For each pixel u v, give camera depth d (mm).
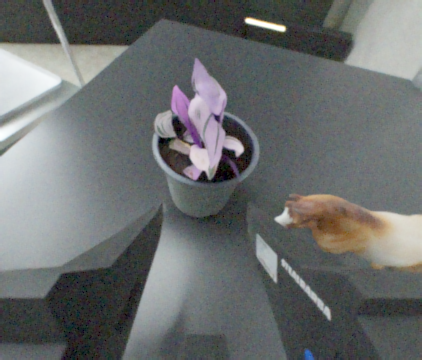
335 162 393
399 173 392
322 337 60
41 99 1033
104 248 79
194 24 1899
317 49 2011
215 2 1790
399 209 348
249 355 227
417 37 1128
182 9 1794
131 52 540
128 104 430
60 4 1647
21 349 51
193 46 585
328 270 57
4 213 286
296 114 461
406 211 347
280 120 445
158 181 336
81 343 58
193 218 307
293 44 2039
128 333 87
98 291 64
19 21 1693
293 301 75
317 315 62
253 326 241
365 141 432
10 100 996
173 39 597
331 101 499
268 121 440
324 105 488
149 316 238
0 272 51
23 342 52
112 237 87
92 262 72
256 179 355
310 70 570
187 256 277
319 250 79
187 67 525
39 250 265
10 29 1726
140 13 1772
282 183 355
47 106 1010
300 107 476
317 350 63
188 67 525
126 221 295
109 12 1735
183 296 251
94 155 353
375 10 1743
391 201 355
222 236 296
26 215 288
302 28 1938
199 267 271
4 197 299
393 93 544
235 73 529
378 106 505
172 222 301
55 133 371
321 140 422
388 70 1293
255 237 109
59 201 303
